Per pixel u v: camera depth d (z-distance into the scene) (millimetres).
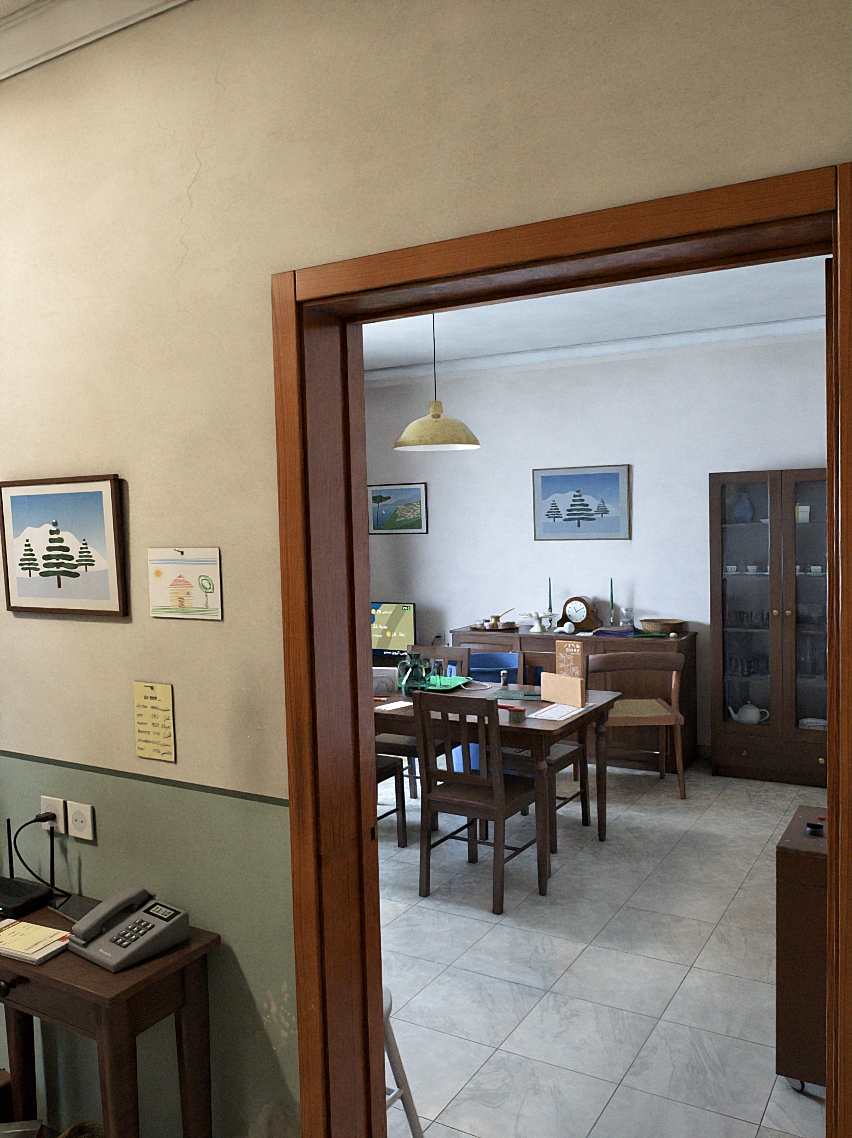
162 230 1963
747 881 4152
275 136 1797
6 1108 2312
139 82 1973
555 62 1501
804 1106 2574
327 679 1860
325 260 1755
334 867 1882
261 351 1846
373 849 2004
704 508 6117
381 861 4519
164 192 1954
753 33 1346
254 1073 1974
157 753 2058
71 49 2063
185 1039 1948
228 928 1987
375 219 1693
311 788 1832
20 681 2297
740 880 4166
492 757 3866
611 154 1464
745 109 1358
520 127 1539
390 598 7413
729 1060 2804
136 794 2107
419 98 1632
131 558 2069
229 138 1856
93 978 1796
